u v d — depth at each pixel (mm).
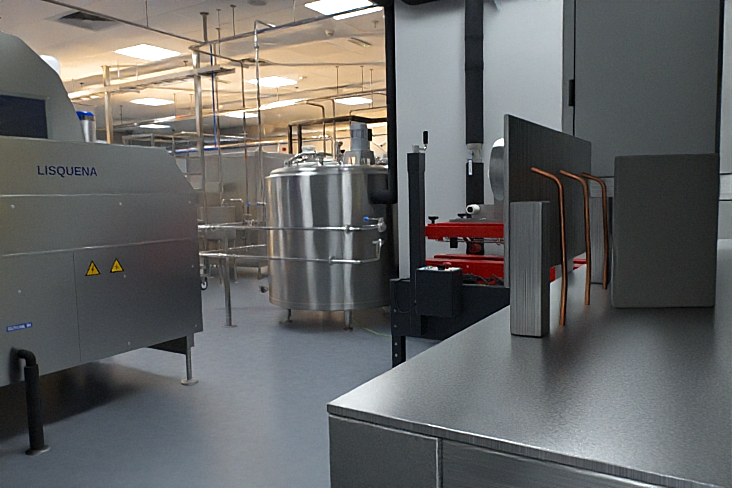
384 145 12853
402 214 3903
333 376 3193
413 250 2827
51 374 3354
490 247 3596
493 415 345
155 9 5691
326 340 4000
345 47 7310
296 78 9132
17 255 2294
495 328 567
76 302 2511
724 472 269
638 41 848
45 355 2404
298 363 3460
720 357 452
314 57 7791
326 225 4092
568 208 730
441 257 3293
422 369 439
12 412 2756
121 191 2684
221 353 3726
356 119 8892
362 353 3647
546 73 3324
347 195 4084
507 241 534
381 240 4230
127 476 2087
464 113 3607
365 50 7482
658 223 637
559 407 355
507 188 530
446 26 3618
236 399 2863
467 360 460
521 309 533
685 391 378
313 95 10688
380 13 5979
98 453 2283
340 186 4070
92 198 2562
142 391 3016
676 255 639
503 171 569
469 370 434
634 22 849
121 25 6158
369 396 383
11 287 2281
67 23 6056
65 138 2949
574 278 881
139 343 2791
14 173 2278
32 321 2354
